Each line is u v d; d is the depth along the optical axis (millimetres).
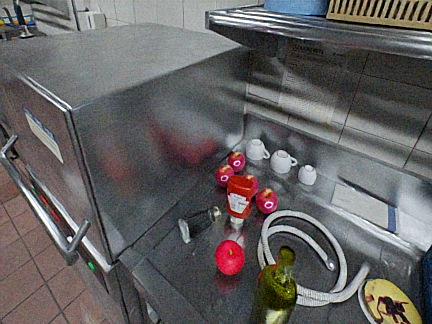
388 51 346
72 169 512
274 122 1000
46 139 571
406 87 700
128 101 520
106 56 692
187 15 1135
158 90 585
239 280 614
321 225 742
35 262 1409
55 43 802
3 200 1783
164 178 715
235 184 696
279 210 807
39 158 732
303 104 918
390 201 808
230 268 588
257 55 972
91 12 1553
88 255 695
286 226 736
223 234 724
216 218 747
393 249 699
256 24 457
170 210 793
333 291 584
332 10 509
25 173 2033
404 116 727
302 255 676
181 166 772
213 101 815
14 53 688
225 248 622
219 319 542
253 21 461
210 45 846
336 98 834
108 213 570
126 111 524
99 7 1586
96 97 460
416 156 743
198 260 655
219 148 963
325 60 814
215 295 583
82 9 1752
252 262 655
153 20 1300
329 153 887
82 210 594
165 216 773
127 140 551
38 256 1438
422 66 661
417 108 700
